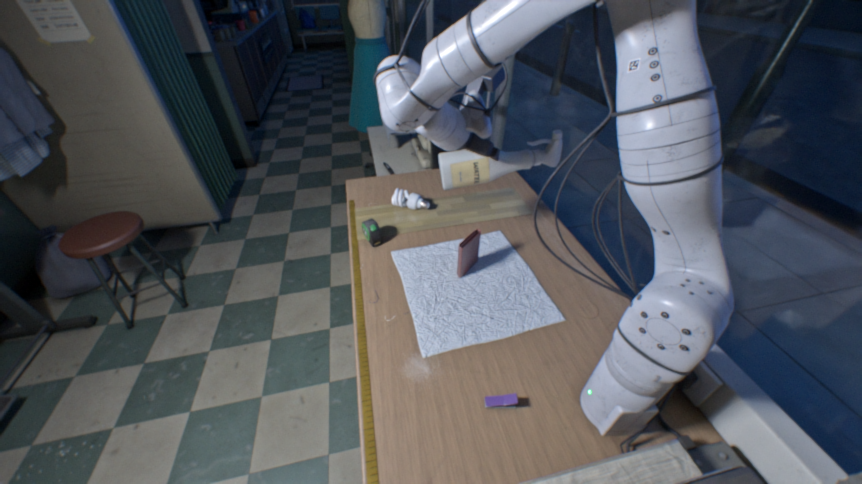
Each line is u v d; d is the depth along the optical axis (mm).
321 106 4623
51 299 1998
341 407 1484
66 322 1796
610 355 514
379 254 942
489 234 1001
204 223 2564
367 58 2371
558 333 734
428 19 2555
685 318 383
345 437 1390
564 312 777
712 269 408
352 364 1642
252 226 2524
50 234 1937
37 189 2005
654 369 445
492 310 784
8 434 1420
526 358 689
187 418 1459
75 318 1816
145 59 1817
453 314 777
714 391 564
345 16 4851
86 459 1343
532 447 563
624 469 473
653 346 429
